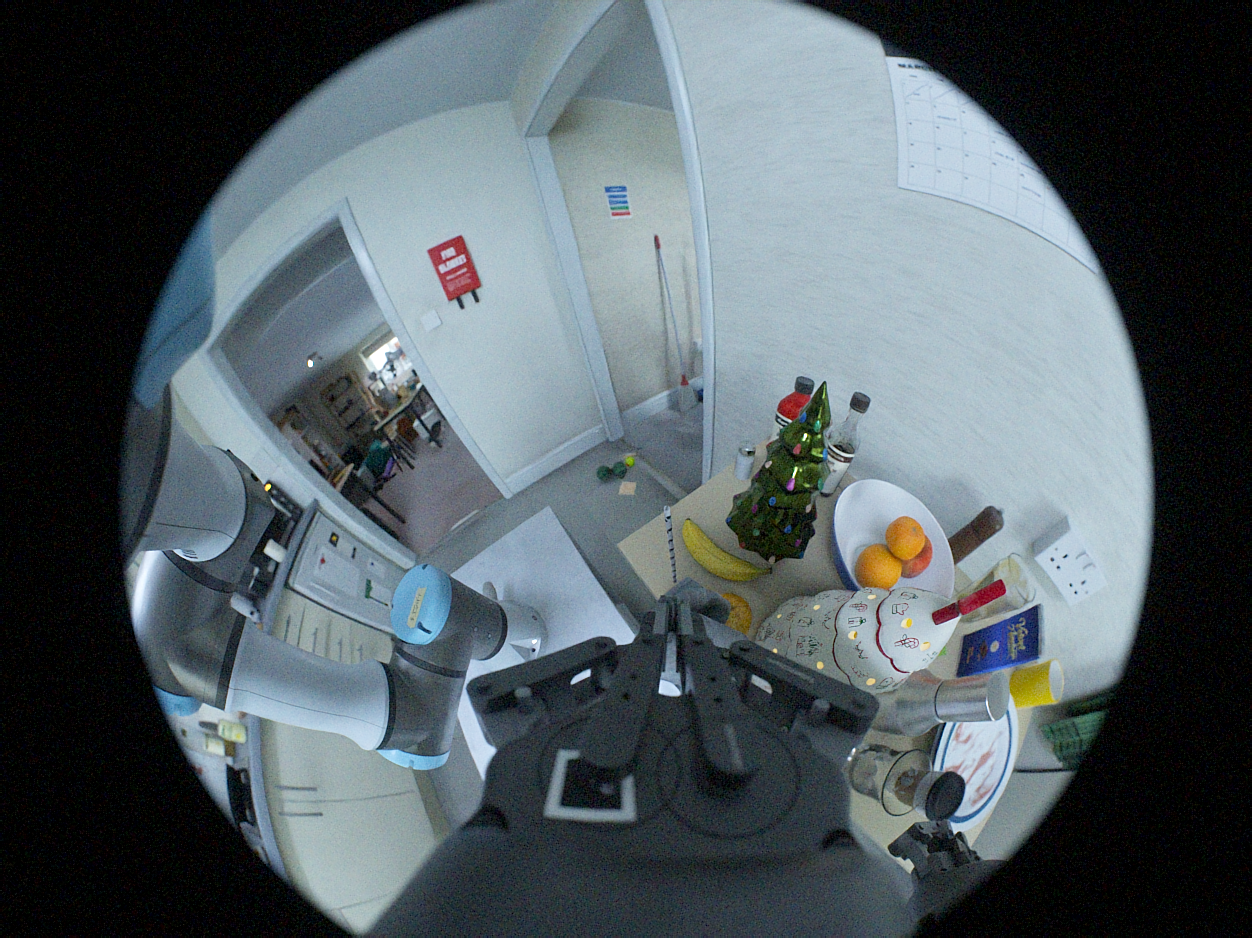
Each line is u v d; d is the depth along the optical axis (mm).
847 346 300
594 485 1601
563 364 1358
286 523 529
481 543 1461
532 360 1234
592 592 374
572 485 1638
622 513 1422
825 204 157
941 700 70
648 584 384
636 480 1564
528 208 657
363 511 1293
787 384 468
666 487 1486
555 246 826
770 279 337
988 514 145
